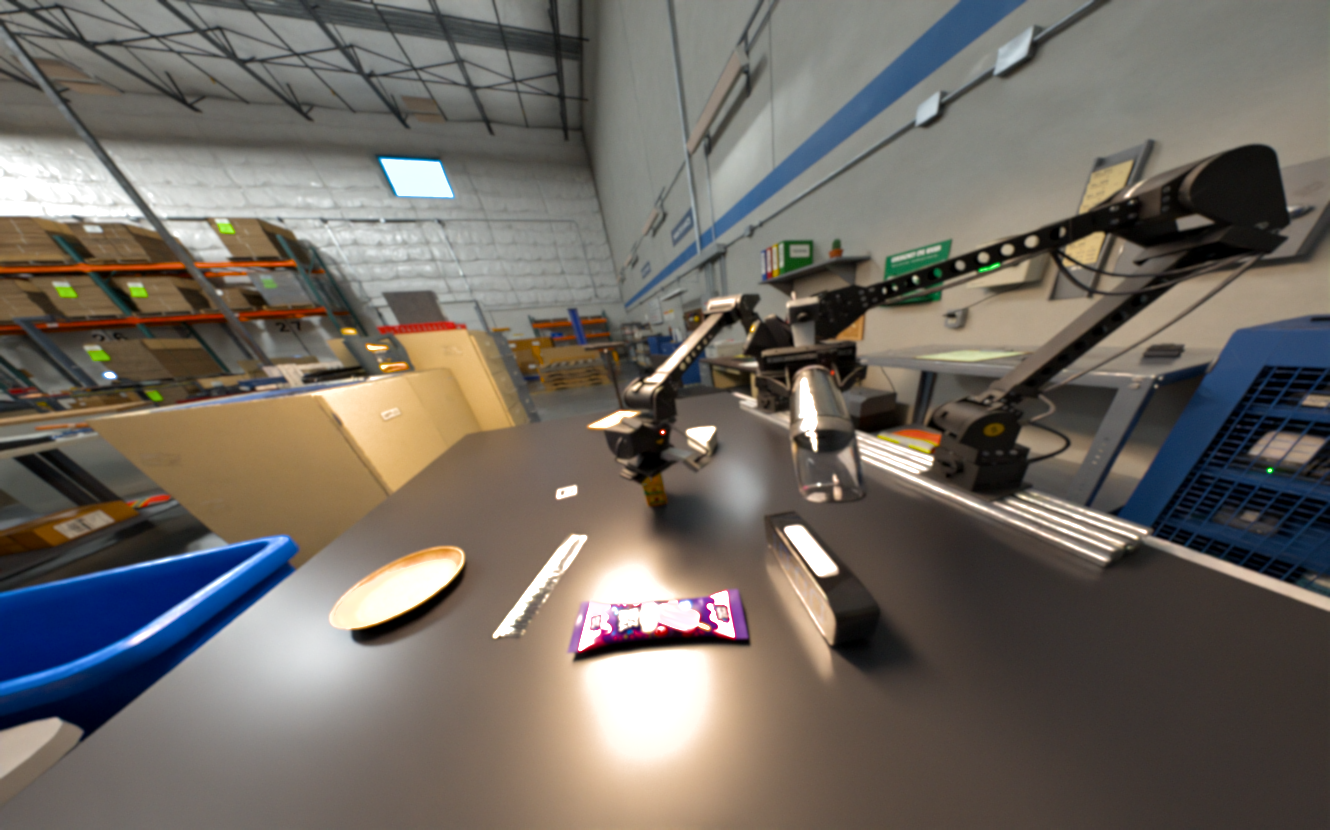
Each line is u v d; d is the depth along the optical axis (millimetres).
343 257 8851
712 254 3608
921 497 547
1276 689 250
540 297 10803
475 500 691
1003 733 239
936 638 312
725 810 214
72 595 507
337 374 1399
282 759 266
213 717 303
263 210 8059
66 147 6819
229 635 397
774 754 240
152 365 6672
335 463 928
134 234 6788
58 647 523
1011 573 378
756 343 431
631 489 673
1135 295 374
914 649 304
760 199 2707
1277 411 676
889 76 1534
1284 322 708
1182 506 899
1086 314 408
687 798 221
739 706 272
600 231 10667
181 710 312
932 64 1368
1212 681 258
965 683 273
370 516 665
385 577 463
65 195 7029
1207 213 316
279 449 872
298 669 343
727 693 283
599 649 334
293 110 7601
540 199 9819
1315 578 666
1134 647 288
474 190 9240
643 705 279
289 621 409
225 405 801
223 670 350
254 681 335
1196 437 749
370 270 9146
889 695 270
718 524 526
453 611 400
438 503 693
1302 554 710
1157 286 360
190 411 784
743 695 280
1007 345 1379
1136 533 382
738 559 443
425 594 429
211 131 7336
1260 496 921
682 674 302
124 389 3480
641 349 7809
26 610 495
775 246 2302
